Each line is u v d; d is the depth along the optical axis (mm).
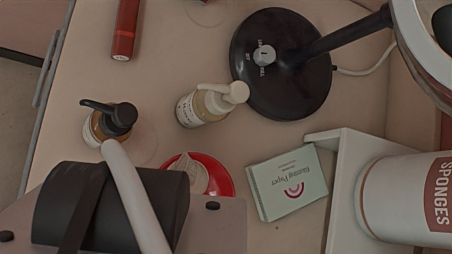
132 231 131
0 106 1117
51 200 135
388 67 601
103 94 426
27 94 1152
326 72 520
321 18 558
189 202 172
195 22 479
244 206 179
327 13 564
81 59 420
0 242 130
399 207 382
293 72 491
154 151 440
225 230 154
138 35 449
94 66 425
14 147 1120
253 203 481
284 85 489
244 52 475
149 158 437
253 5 515
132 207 123
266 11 498
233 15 501
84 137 397
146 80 446
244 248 142
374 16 364
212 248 140
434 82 295
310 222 510
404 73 570
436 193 346
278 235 489
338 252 427
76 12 424
